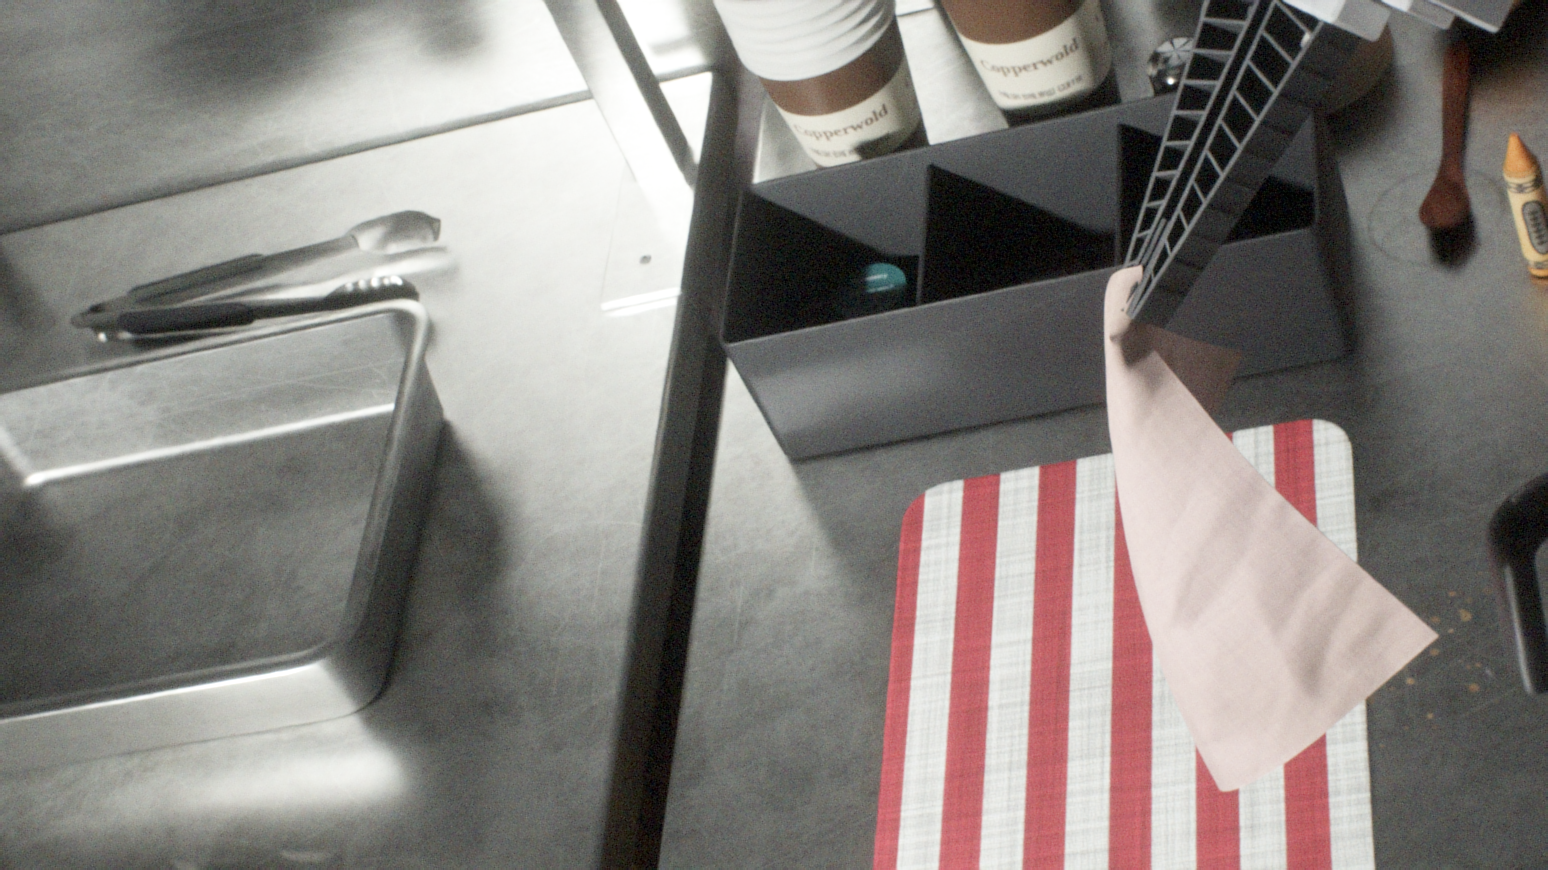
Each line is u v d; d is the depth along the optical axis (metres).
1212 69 0.935
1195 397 1.045
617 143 1.739
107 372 1.712
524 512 1.605
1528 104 1.519
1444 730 1.275
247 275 1.826
